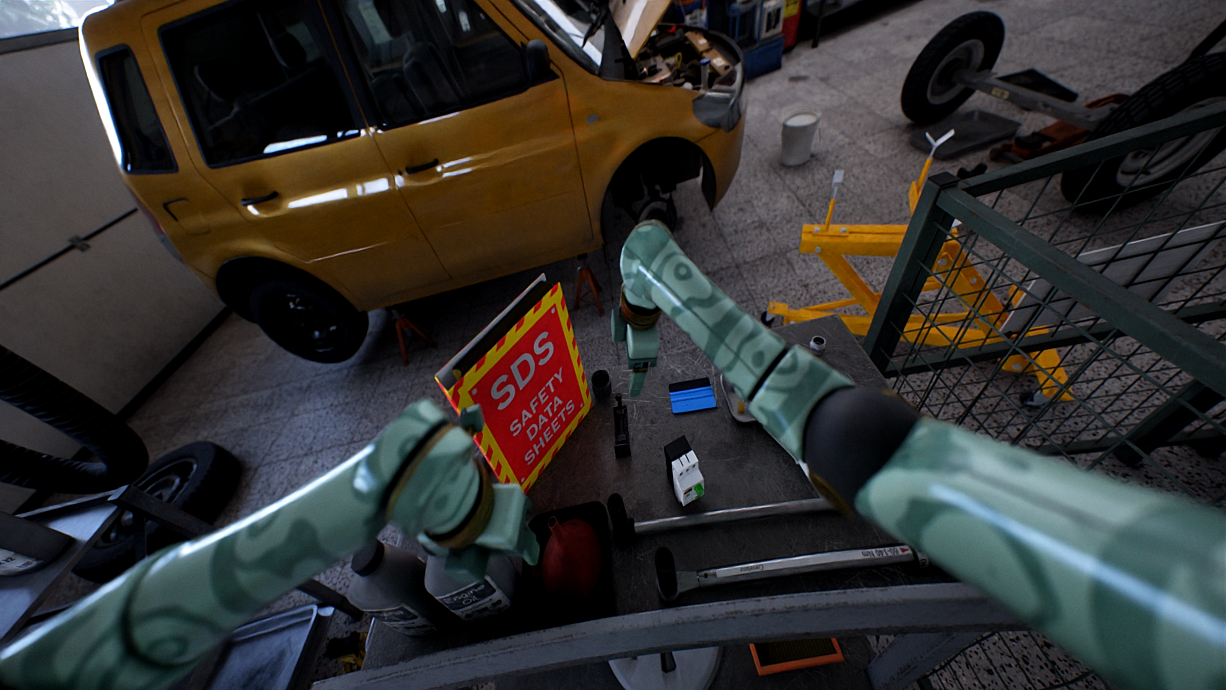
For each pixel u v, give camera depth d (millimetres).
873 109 3123
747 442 734
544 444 779
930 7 3986
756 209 2717
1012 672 1126
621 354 2170
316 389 2671
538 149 1809
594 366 2164
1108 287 562
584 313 2483
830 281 2125
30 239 2706
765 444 724
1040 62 2891
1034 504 204
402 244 2060
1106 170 1837
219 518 2163
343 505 285
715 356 409
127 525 2068
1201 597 159
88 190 2979
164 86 1760
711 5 4389
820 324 867
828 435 316
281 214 1952
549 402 749
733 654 990
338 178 1874
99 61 1757
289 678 1397
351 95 1726
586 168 1865
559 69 1674
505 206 1958
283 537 286
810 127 2757
